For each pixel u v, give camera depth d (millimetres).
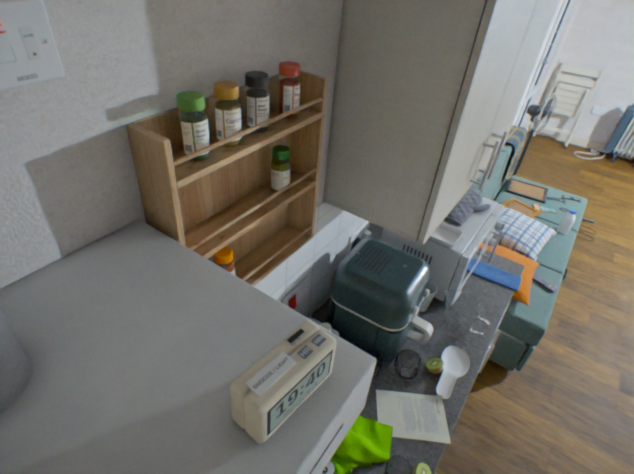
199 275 613
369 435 1221
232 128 717
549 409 2346
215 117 713
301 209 1081
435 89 923
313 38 915
